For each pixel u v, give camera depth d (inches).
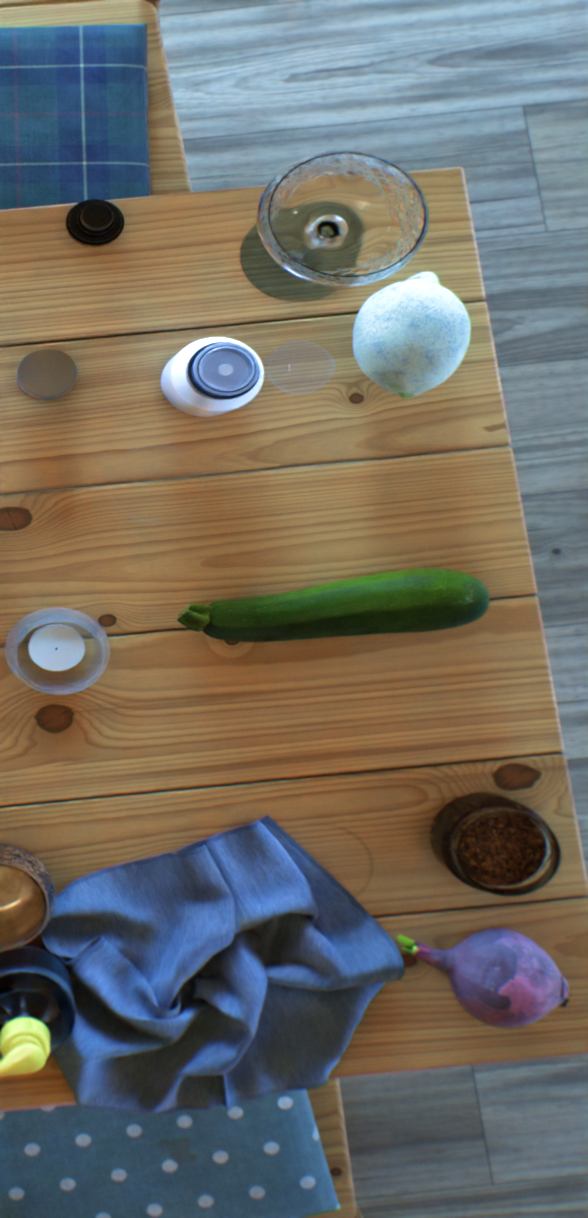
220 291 44.93
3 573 44.30
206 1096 42.98
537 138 75.22
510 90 75.40
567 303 74.59
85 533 44.38
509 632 44.16
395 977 42.60
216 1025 43.08
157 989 42.71
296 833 43.72
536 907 43.55
